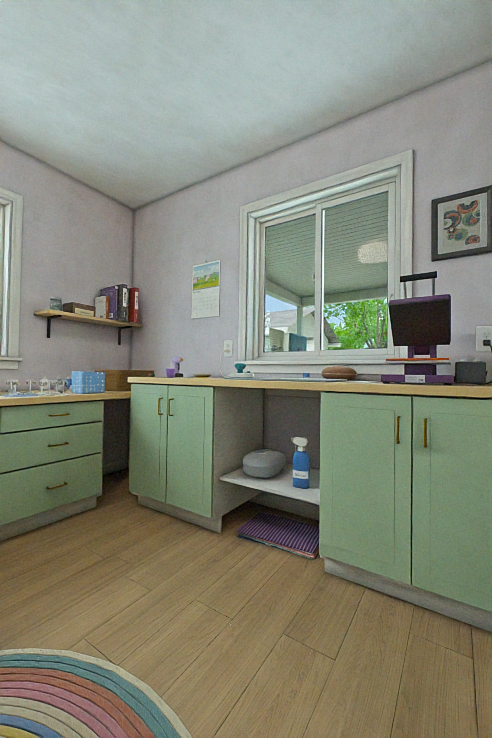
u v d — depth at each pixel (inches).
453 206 63.89
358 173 74.49
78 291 102.64
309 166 81.69
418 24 55.48
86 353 104.88
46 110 75.01
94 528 71.83
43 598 49.50
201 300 100.36
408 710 33.72
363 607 48.64
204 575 55.73
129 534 69.41
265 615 46.72
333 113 74.61
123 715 32.74
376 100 70.91
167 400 76.20
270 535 67.42
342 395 53.34
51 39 58.93
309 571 57.34
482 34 56.93
